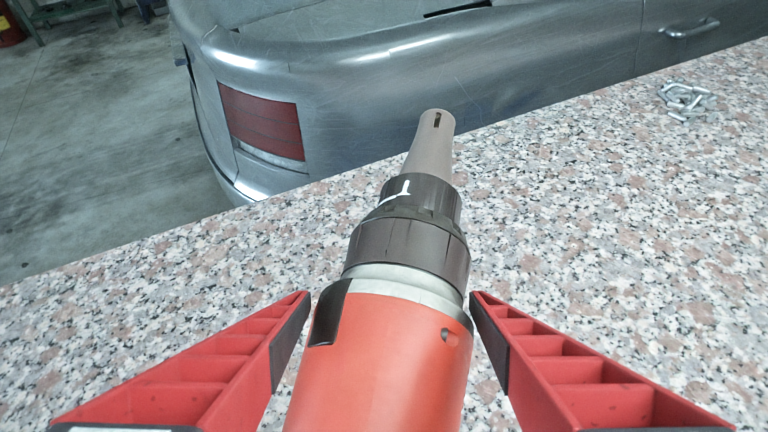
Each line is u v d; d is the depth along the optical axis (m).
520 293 0.622
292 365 0.571
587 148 0.839
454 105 1.038
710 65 1.025
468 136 0.895
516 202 0.751
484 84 1.040
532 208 0.738
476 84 1.032
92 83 3.260
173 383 0.094
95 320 0.644
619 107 0.928
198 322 0.629
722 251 0.644
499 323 0.132
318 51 0.928
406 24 0.952
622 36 1.111
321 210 0.774
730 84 0.961
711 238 0.663
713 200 0.718
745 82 0.963
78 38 3.957
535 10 1.001
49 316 0.656
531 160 0.826
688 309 0.582
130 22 4.130
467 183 0.794
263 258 0.706
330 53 0.924
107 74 3.349
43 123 2.894
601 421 0.091
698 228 0.679
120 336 0.622
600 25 1.072
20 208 2.274
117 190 2.315
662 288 0.608
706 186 0.742
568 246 0.675
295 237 0.733
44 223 2.174
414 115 1.019
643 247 0.662
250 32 0.990
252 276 0.681
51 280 0.707
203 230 0.761
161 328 0.626
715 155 0.797
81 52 3.712
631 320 0.578
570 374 0.106
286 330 0.134
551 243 0.681
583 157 0.821
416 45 0.942
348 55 0.926
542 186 0.774
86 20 4.291
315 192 0.809
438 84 0.998
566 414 0.080
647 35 1.138
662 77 1.002
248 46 0.961
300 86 0.961
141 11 4.027
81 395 0.562
